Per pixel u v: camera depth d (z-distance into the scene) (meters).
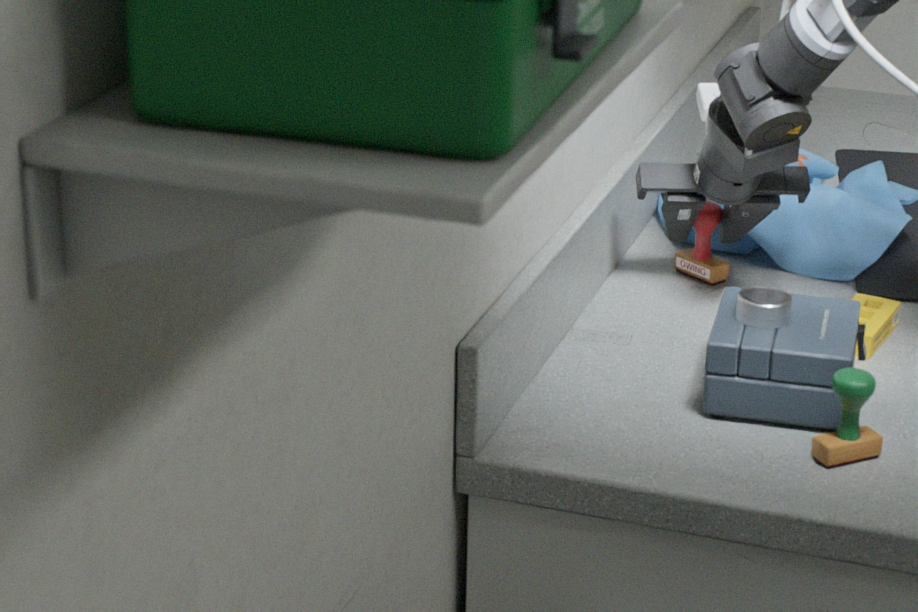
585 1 0.853
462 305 1.396
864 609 1.369
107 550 0.907
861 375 1.399
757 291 1.515
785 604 1.388
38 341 0.817
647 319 1.669
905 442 1.457
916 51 2.414
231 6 0.762
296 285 1.086
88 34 0.821
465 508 1.479
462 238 1.373
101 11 0.829
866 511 1.356
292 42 0.760
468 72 0.742
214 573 1.033
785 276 1.768
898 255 1.811
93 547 0.893
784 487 1.387
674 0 1.012
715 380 1.471
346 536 1.227
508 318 1.452
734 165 1.566
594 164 1.718
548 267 1.544
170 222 0.791
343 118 0.765
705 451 1.437
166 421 0.949
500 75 0.743
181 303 0.946
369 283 1.200
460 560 1.486
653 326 1.655
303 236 1.085
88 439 0.873
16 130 0.776
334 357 1.160
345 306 1.165
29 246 0.794
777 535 1.359
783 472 1.408
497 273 1.471
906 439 1.462
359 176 0.740
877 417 1.496
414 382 1.315
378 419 1.254
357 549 1.251
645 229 1.876
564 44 0.783
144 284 0.905
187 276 0.948
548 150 0.794
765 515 1.357
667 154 1.929
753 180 1.627
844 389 1.394
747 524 1.364
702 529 1.377
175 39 0.774
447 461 1.416
